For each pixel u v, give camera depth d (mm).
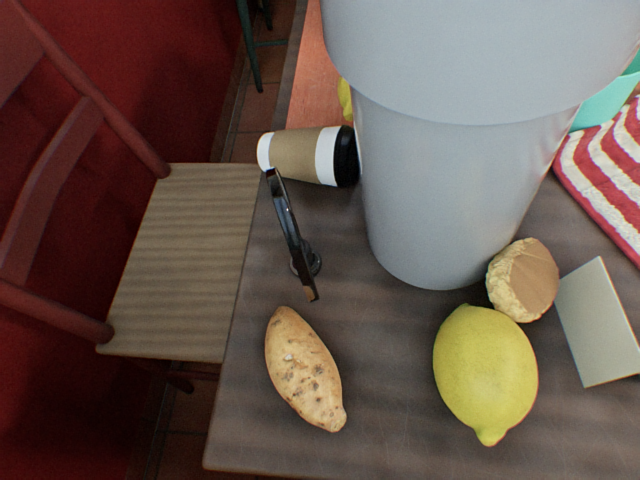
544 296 360
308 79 581
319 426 369
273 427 374
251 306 431
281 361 352
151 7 1096
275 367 354
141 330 750
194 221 849
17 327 707
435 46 176
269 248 462
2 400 681
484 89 187
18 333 709
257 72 1596
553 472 332
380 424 364
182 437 1098
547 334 382
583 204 435
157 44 1123
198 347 722
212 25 1463
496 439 317
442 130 228
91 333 712
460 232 315
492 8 158
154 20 1110
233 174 895
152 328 749
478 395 307
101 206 908
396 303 414
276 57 1774
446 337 336
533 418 352
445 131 228
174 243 830
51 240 776
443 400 367
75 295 834
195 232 836
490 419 309
